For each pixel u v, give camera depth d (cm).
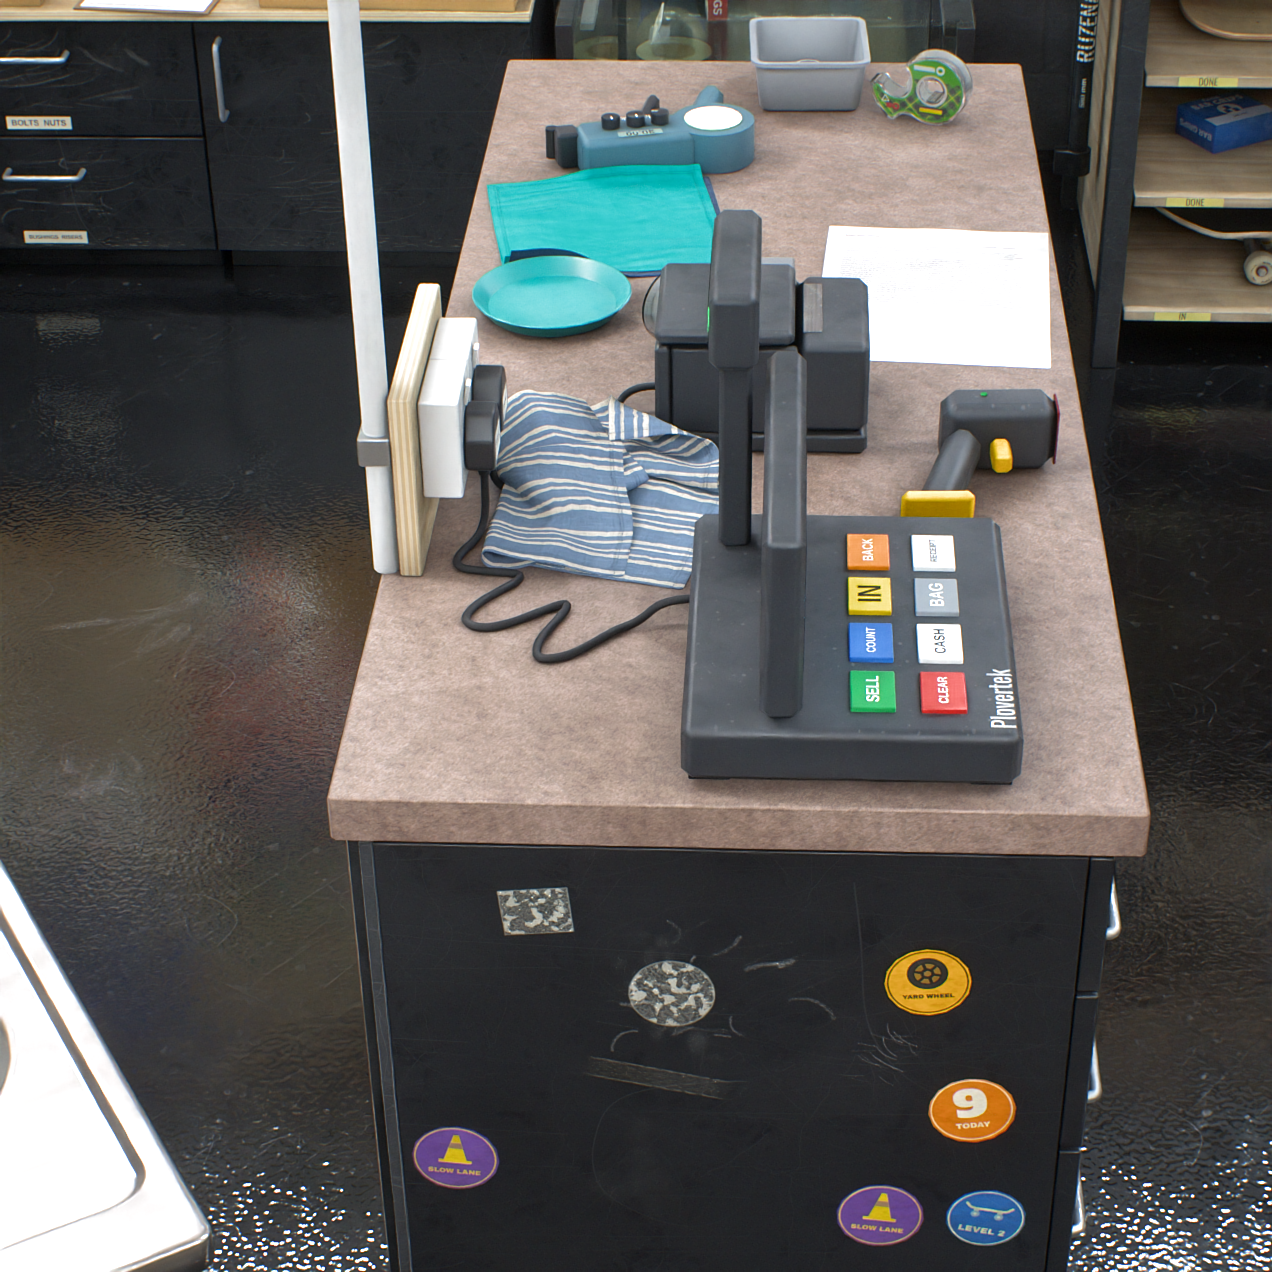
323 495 401.2
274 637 369.7
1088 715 194.9
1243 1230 276.3
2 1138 163.8
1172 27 420.0
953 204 267.6
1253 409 419.9
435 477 209.2
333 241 455.2
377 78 437.8
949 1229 209.4
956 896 190.1
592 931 193.6
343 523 394.4
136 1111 164.7
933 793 187.4
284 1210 280.2
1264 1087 293.8
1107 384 427.1
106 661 365.3
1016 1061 199.0
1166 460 407.0
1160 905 319.9
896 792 187.6
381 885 192.1
